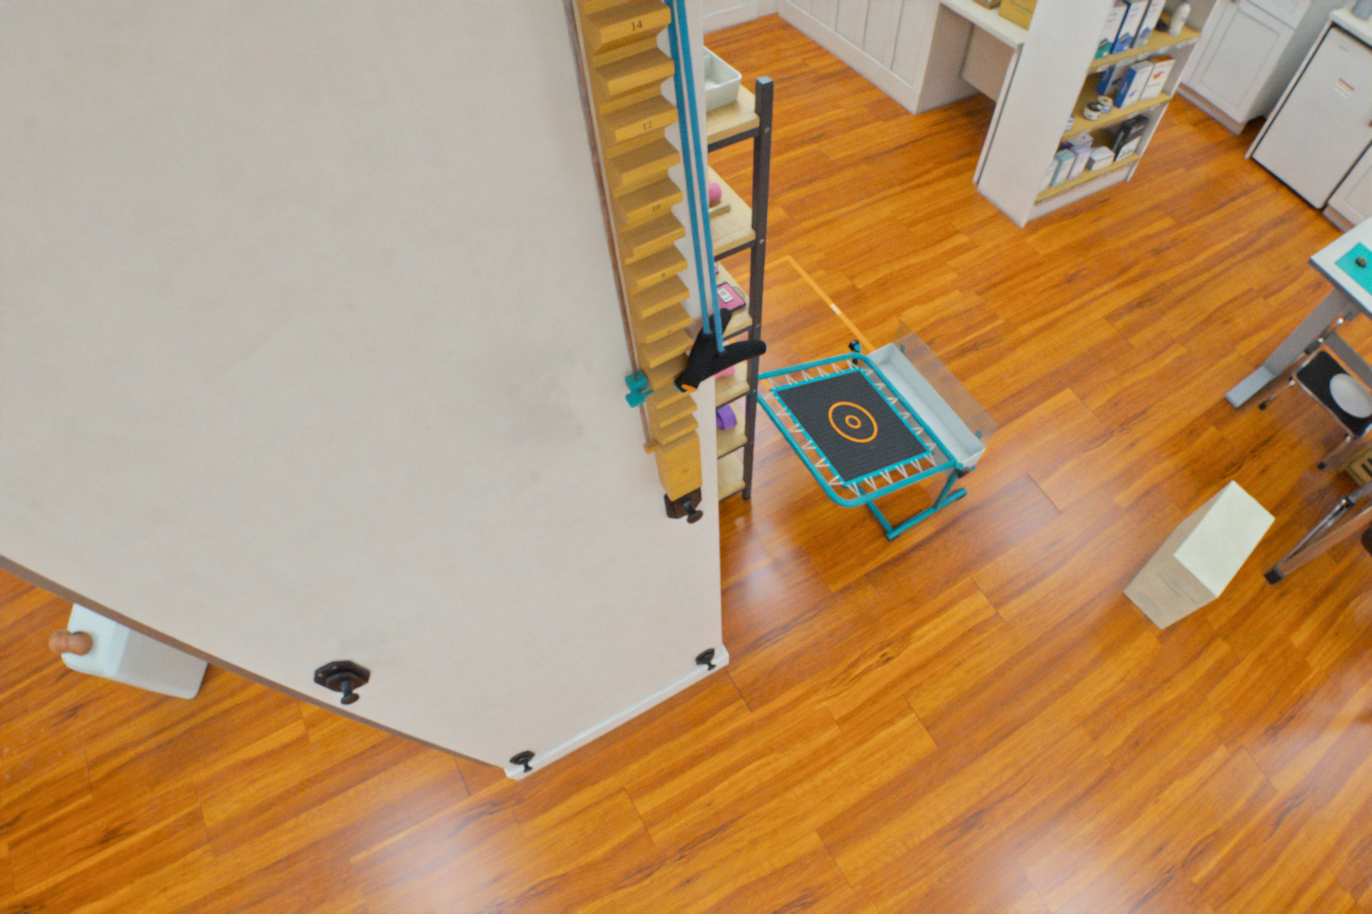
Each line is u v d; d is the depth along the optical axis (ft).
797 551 7.510
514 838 6.212
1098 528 7.480
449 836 6.225
